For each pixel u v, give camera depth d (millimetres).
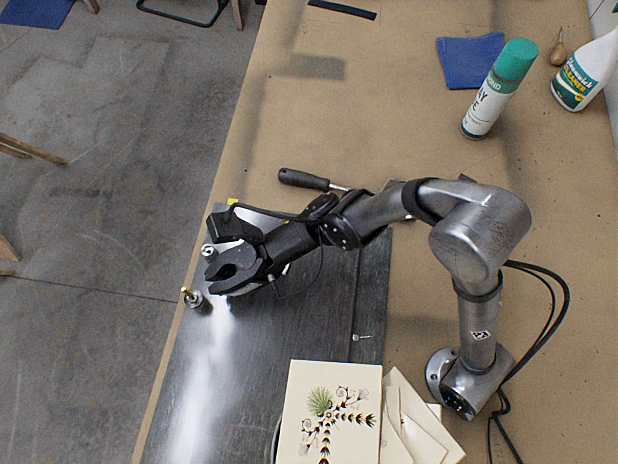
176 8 2454
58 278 1732
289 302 766
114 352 1600
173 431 674
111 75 2226
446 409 689
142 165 1974
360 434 541
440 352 717
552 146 918
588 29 1076
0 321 1655
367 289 776
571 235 824
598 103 970
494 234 335
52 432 1482
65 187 1923
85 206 1879
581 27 1080
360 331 742
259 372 713
